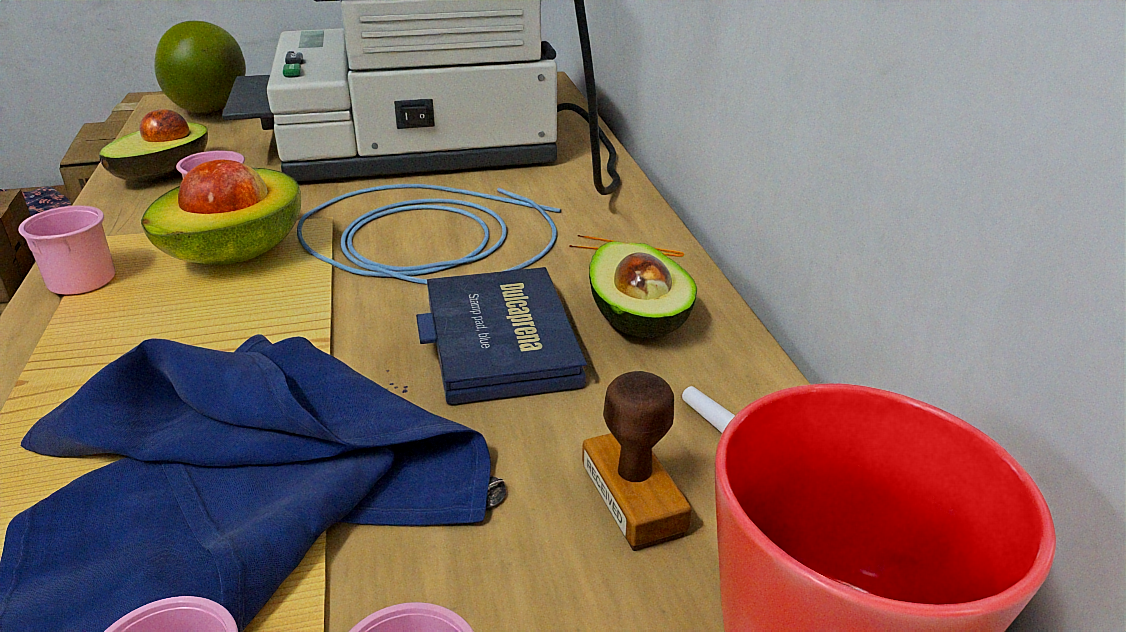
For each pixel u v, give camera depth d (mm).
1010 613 242
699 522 393
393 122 710
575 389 480
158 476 401
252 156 783
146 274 584
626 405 358
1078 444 315
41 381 478
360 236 643
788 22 496
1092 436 308
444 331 497
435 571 368
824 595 242
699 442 442
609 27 868
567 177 743
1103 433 303
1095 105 290
